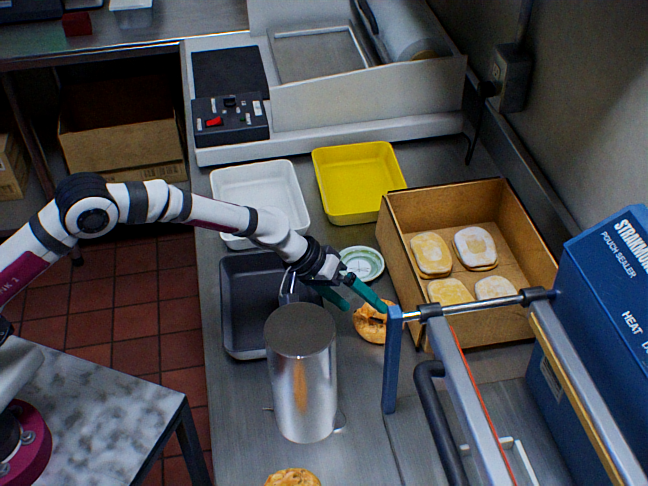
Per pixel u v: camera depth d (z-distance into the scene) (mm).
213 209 983
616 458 767
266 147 1571
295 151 1593
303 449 1077
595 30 1130
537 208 1387
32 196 2582
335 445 1080
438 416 804
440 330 902
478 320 1143
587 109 1192
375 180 1540
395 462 1057
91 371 1256
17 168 2537
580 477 969
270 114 1640
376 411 1122
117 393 1221
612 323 825
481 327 1155
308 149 1596
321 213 1472
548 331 896
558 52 1262
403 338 1227
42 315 2477
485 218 1416
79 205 862
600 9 1106
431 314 932
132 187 913
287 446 1081
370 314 1242
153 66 2857
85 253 2699
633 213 876
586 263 881
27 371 1056
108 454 1136
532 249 1260
